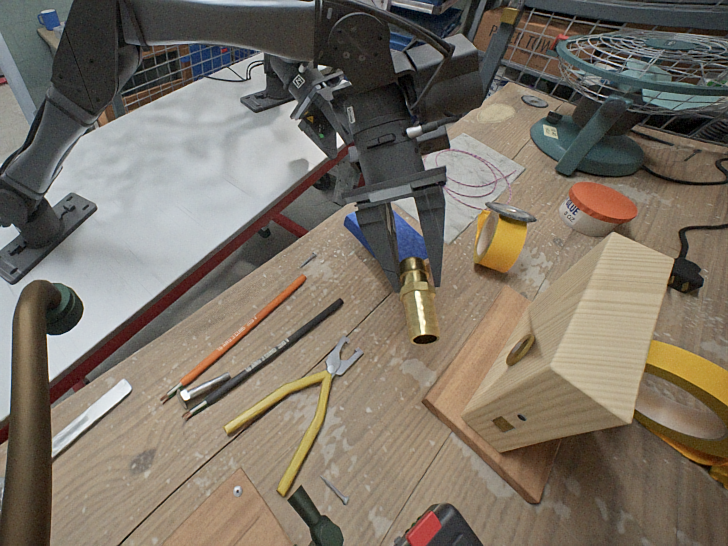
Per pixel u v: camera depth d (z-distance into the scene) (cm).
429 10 108.7
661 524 30.5
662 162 69.2
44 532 10.7
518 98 90.2
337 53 28.5
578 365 23.3
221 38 28.8
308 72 56.7
